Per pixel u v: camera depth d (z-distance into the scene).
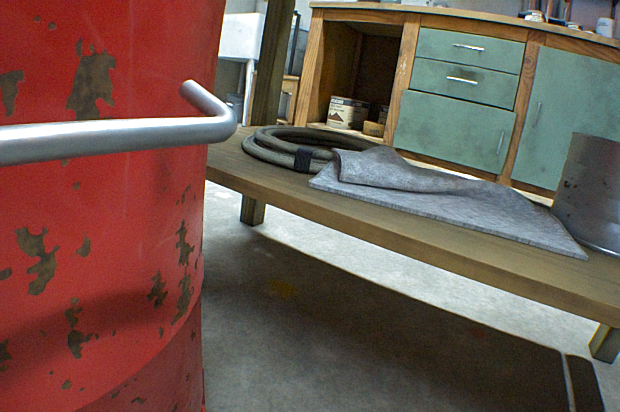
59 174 0.083
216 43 0.161
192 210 0.166
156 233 0.130
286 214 0.903
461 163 1.572
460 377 0.400
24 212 0.076
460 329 0.509
